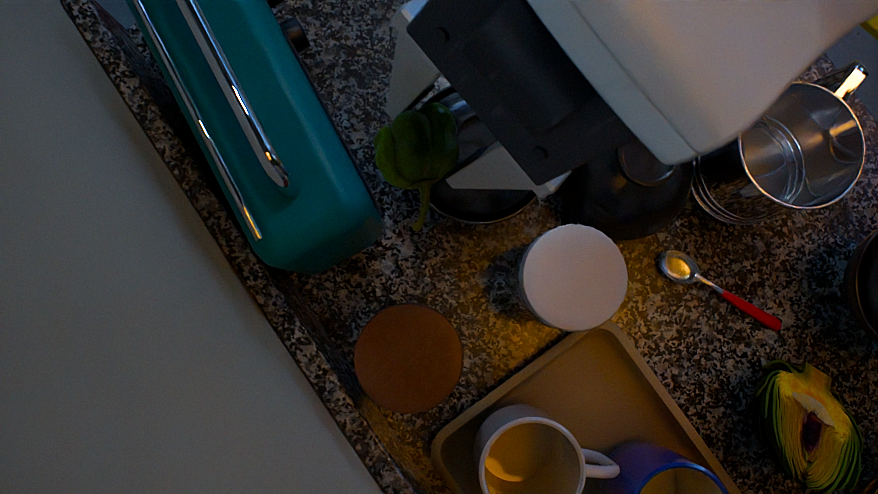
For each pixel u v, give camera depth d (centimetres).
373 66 54.3
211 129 37.7
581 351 52.0
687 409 52.1
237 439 26.3
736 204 48.0
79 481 15.6
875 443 52.4
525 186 27.1
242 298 41.6
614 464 44.4
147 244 31.2
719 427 52.1
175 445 21.2
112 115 40.1
